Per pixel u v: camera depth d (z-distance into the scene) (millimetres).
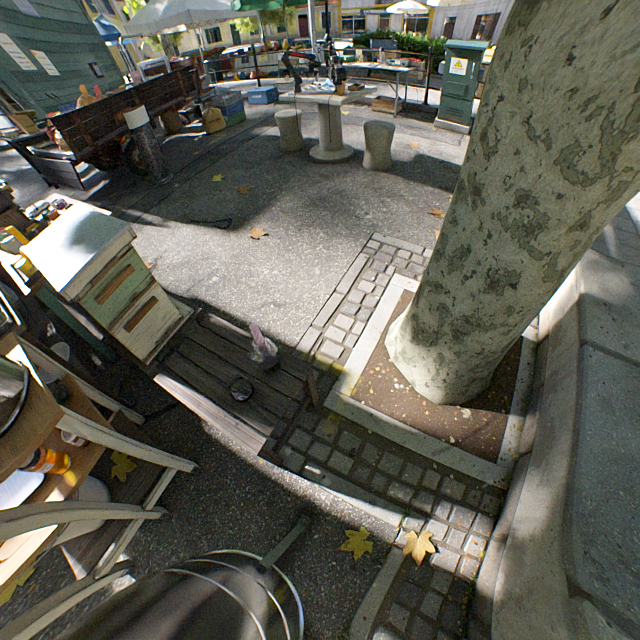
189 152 3475
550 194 520
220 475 1224
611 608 528
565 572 578
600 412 770
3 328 713
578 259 640
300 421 1362
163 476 1035
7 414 491
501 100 498
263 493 1172
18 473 647
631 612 523
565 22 362
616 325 964
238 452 1286
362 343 1588
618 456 684
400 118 3676
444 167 2712
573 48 363
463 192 761
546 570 626
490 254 759
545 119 437
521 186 573
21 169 5088
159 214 2566
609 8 335
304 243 2105
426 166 2727
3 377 500
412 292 1770
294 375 1056
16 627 635
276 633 406
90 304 787
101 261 751
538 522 740
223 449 1297
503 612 692
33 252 802
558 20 366
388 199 2380
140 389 1502
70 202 1442
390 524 1063
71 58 5027
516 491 981
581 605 532
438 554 955
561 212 525
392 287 1804
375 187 2506
